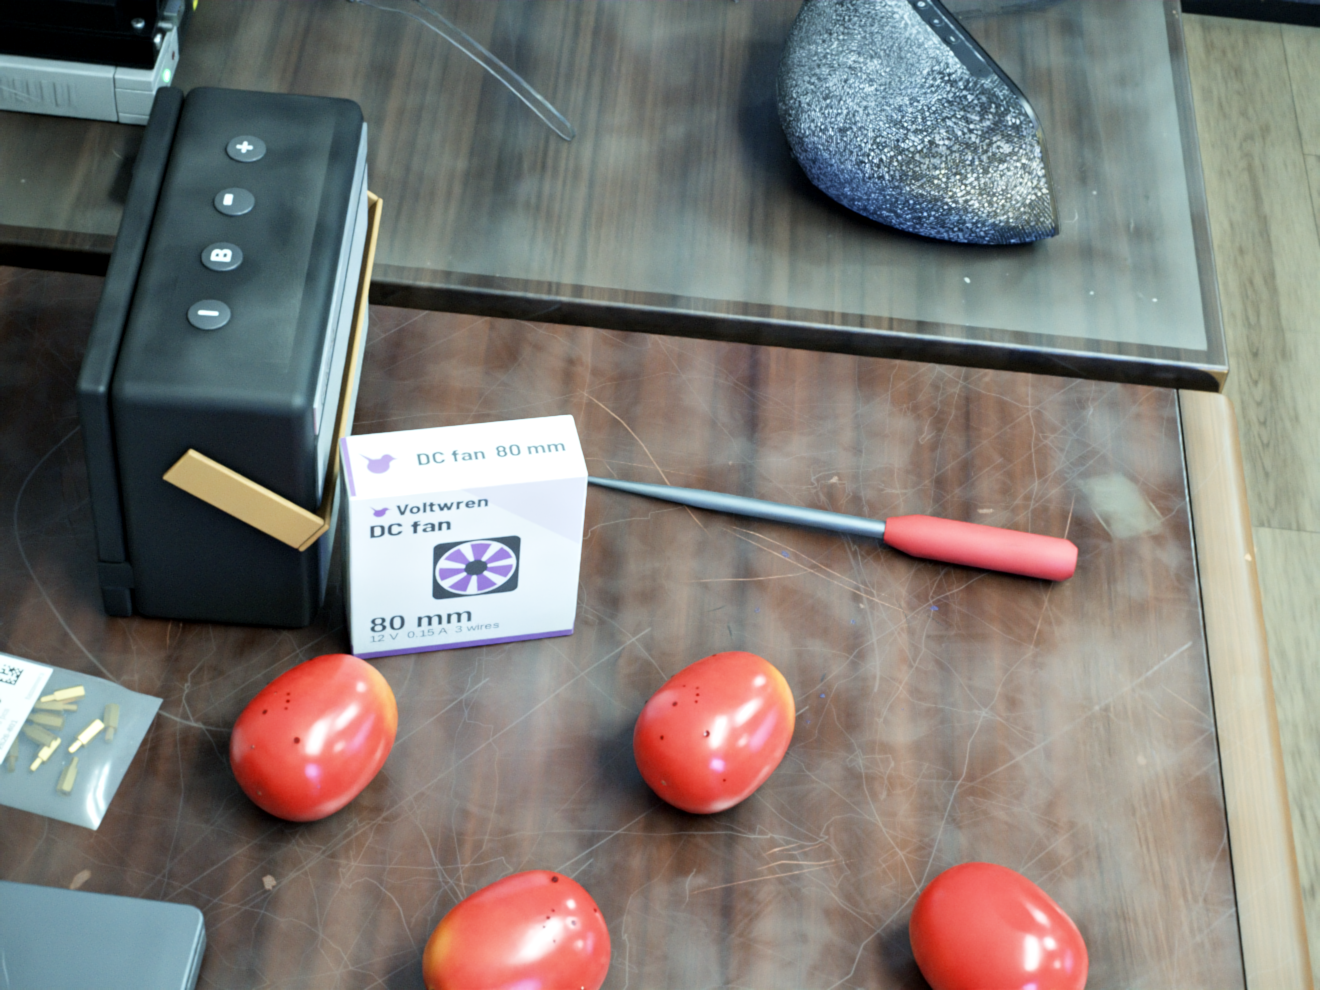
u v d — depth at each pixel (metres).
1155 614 0.958
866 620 0.943
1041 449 1.014
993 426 1.021
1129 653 0.943
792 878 0.860
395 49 1.149
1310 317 2.885
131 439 0.836
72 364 0.999
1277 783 0.908
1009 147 1.024
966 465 1.004
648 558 0.955
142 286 0.855
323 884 0.841
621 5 1.188
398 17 1.166
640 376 1.023
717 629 0.933
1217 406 1.040
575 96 1.137
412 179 1.088
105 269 1.047
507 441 0.867
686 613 0.937
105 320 0.844
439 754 0.883
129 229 0.876
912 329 1.049
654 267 1.062
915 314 1.056
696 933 0.841
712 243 1.076
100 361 0.830
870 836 0.875
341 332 0.901
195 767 0.870
